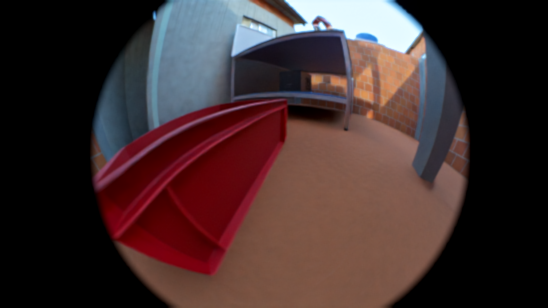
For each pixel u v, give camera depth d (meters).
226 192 0.151
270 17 0.958
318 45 0.652
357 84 1.719
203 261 0.066
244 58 1.064
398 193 0.169
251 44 1.039
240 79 1.390
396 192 0.175
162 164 0.050
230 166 0.159
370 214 0.153
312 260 0.101
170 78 0.528
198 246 0.072
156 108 0.529
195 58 0.657
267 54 1.017
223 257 0.094
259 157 0.273
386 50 0.665
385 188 0.205
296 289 0.054
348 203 0.195
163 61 0.311
